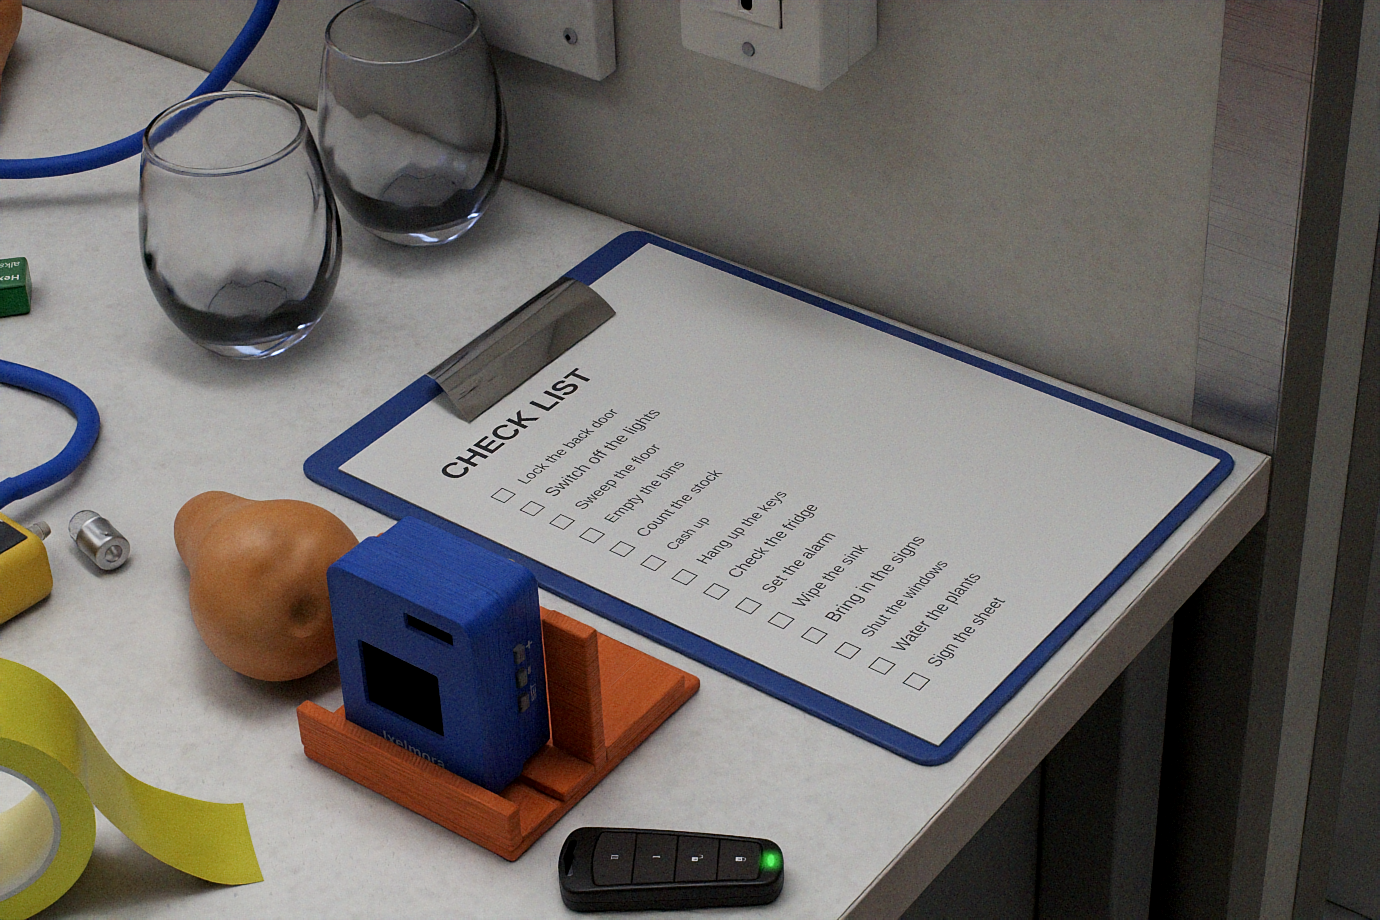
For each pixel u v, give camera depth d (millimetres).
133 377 1254
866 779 1030
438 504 1164
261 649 1052
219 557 1052
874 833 1008
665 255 1309
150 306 1300
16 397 1245
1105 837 1274
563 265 1314
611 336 1258
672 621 1099
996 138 1183
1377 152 1160
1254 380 1163
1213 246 1141
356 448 1200
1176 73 1111
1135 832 1286
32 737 946
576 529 1148
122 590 1134
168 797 1019
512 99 1350
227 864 1005
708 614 1102
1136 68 1121
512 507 1161
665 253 1311
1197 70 1104
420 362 1255
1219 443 1185
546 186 1367
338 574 992
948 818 1022
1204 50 1097
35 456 1209
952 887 1239
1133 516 1141
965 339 1251
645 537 1142
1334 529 1279
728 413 1208
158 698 1081
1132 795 1266
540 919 980
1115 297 1188
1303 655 1303
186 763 1051
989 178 1196
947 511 1148
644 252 1312
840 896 984
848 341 1248
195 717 1071
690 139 1292
